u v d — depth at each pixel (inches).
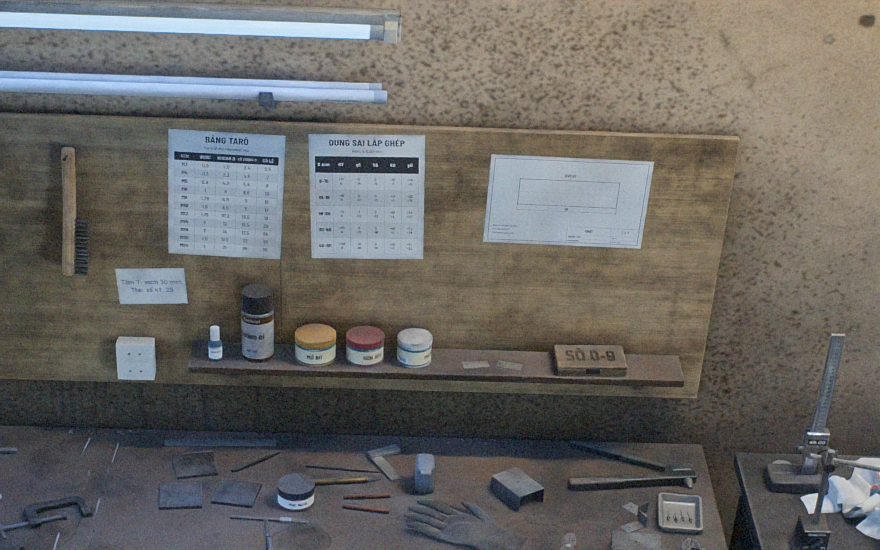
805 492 135.15
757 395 141.61
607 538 131.58
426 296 134.22
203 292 133.82
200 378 138.51
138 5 120.27
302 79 124.99
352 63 124.30
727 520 149.27
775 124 127.41
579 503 135.40
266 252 131.77
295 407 141.90
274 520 131.57
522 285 133.71
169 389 140.75
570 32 123.07
